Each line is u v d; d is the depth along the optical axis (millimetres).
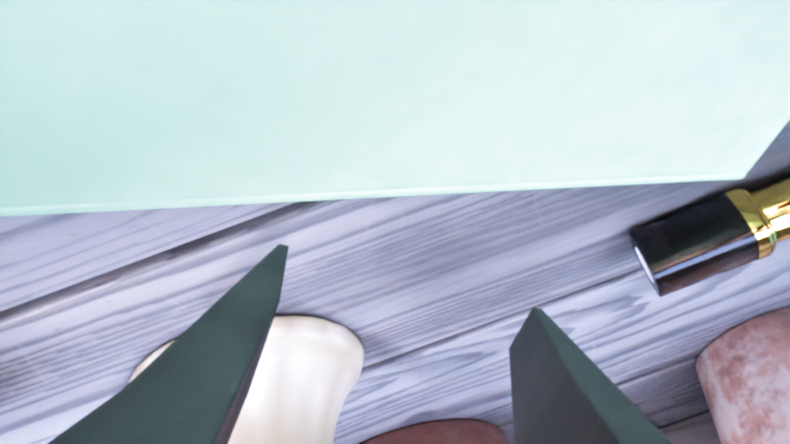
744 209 222
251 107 145
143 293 198
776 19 163
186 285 200
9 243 172
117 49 128
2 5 117
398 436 304
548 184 188
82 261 183
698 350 326
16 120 133
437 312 245
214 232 193
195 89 138
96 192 151
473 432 311
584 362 92
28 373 212
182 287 200
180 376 65
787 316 308
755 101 184
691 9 155
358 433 302
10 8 117
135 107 138
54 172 145
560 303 262
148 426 58
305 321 223
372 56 143
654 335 302
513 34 148
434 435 304
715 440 380
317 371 223
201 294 205
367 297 227
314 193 169
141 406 60
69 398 228
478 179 179
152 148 146
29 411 228
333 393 228
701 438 382
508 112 164
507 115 165
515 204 210
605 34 154
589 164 186
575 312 269
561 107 167
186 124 144
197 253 192
